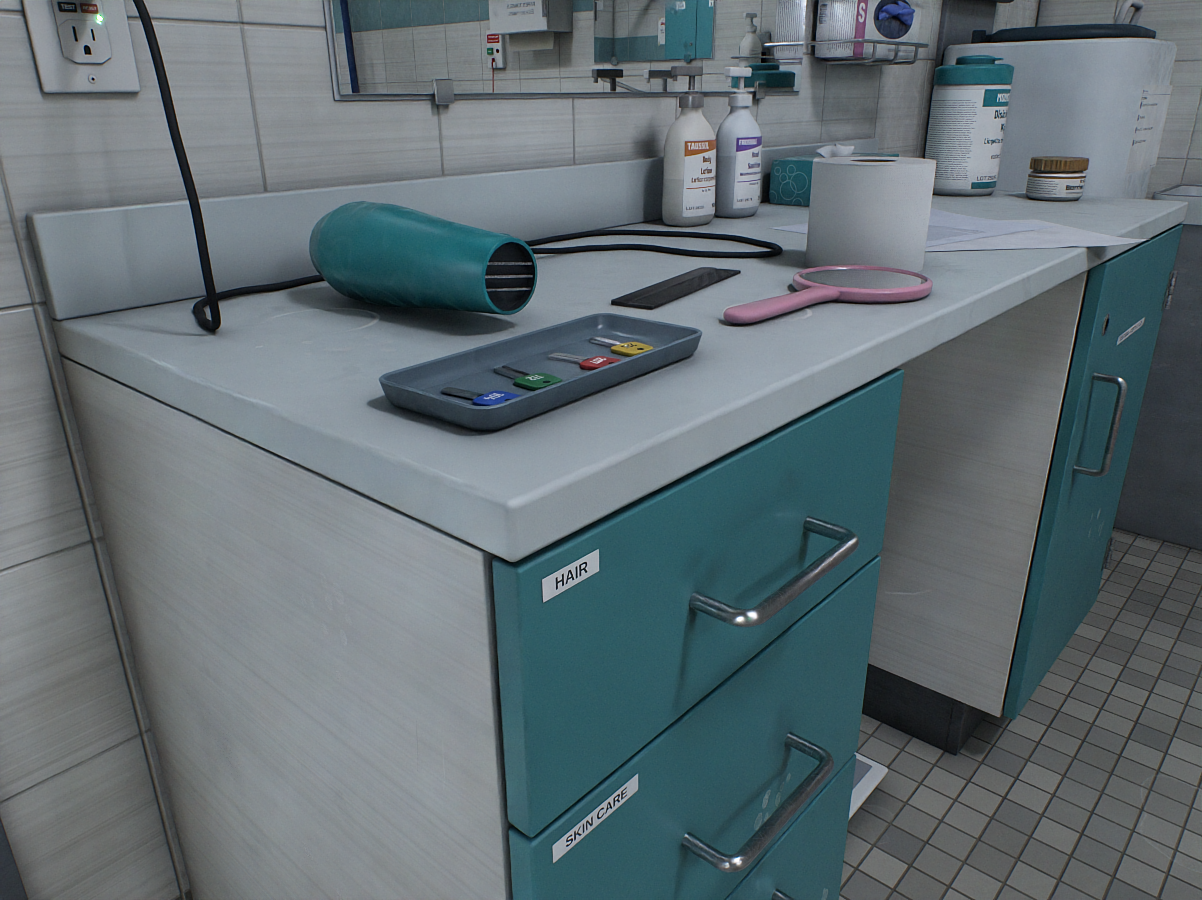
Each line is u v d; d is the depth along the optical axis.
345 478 0.453
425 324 0.660
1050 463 1.159
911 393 1.253
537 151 1.024
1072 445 1.140
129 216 0.699
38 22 0.632
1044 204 1.320
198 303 0.707
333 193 0.826
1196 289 1.825
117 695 0.803
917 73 1.706
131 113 0.696
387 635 0.472
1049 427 1.141
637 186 1.146
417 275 0.639
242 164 0.772
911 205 0.797
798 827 0.720
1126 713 1.466
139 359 0.592
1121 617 1.733
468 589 0.407
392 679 0.482
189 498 0.603
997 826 1.243
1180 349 1.879
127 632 0.796
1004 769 1.348
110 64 0.672
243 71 0.753
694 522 0.482
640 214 1.164
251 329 0.651
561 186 1.044
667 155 1.108
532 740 0.419
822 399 0.564
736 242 1.010
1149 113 1.629
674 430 0.449
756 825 0.652
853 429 0.611
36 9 0.629
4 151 0.640
